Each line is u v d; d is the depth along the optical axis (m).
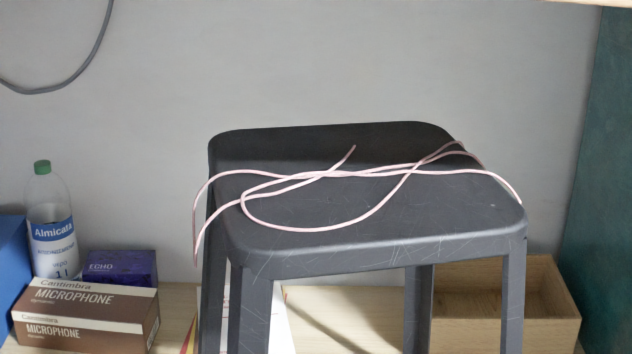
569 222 1.258
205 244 0.827
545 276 1.273
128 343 1.068
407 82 1.203
